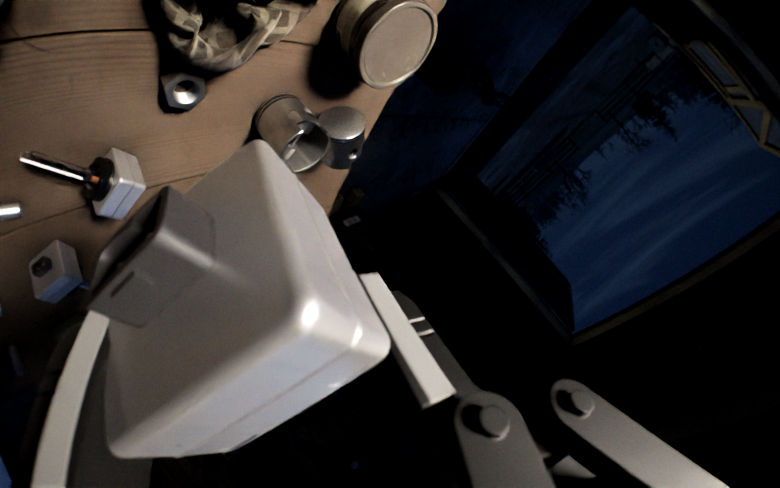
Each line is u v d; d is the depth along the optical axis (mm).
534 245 5498
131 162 155
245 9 133
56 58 73
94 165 131
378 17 179
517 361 4128
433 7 273
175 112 169
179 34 115
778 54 1341
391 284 5175
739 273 2049
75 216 144
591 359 3352
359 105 342
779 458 882
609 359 3402
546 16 1962
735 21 1392
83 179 119
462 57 1767
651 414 2171
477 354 4750
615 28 3550
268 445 2639
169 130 175
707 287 2288
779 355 1405
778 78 1346
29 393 708
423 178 3471
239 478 2264
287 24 177
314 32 208
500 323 4237
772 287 1895
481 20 1520
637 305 2998
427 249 4159
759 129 2482
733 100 2608
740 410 1288
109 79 110
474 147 3915
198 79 153
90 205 153
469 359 4847
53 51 69
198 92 161
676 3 1881
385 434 3568
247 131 244
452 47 1594
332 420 3305
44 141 93
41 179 103
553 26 2208
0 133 62
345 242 3314
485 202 5067
